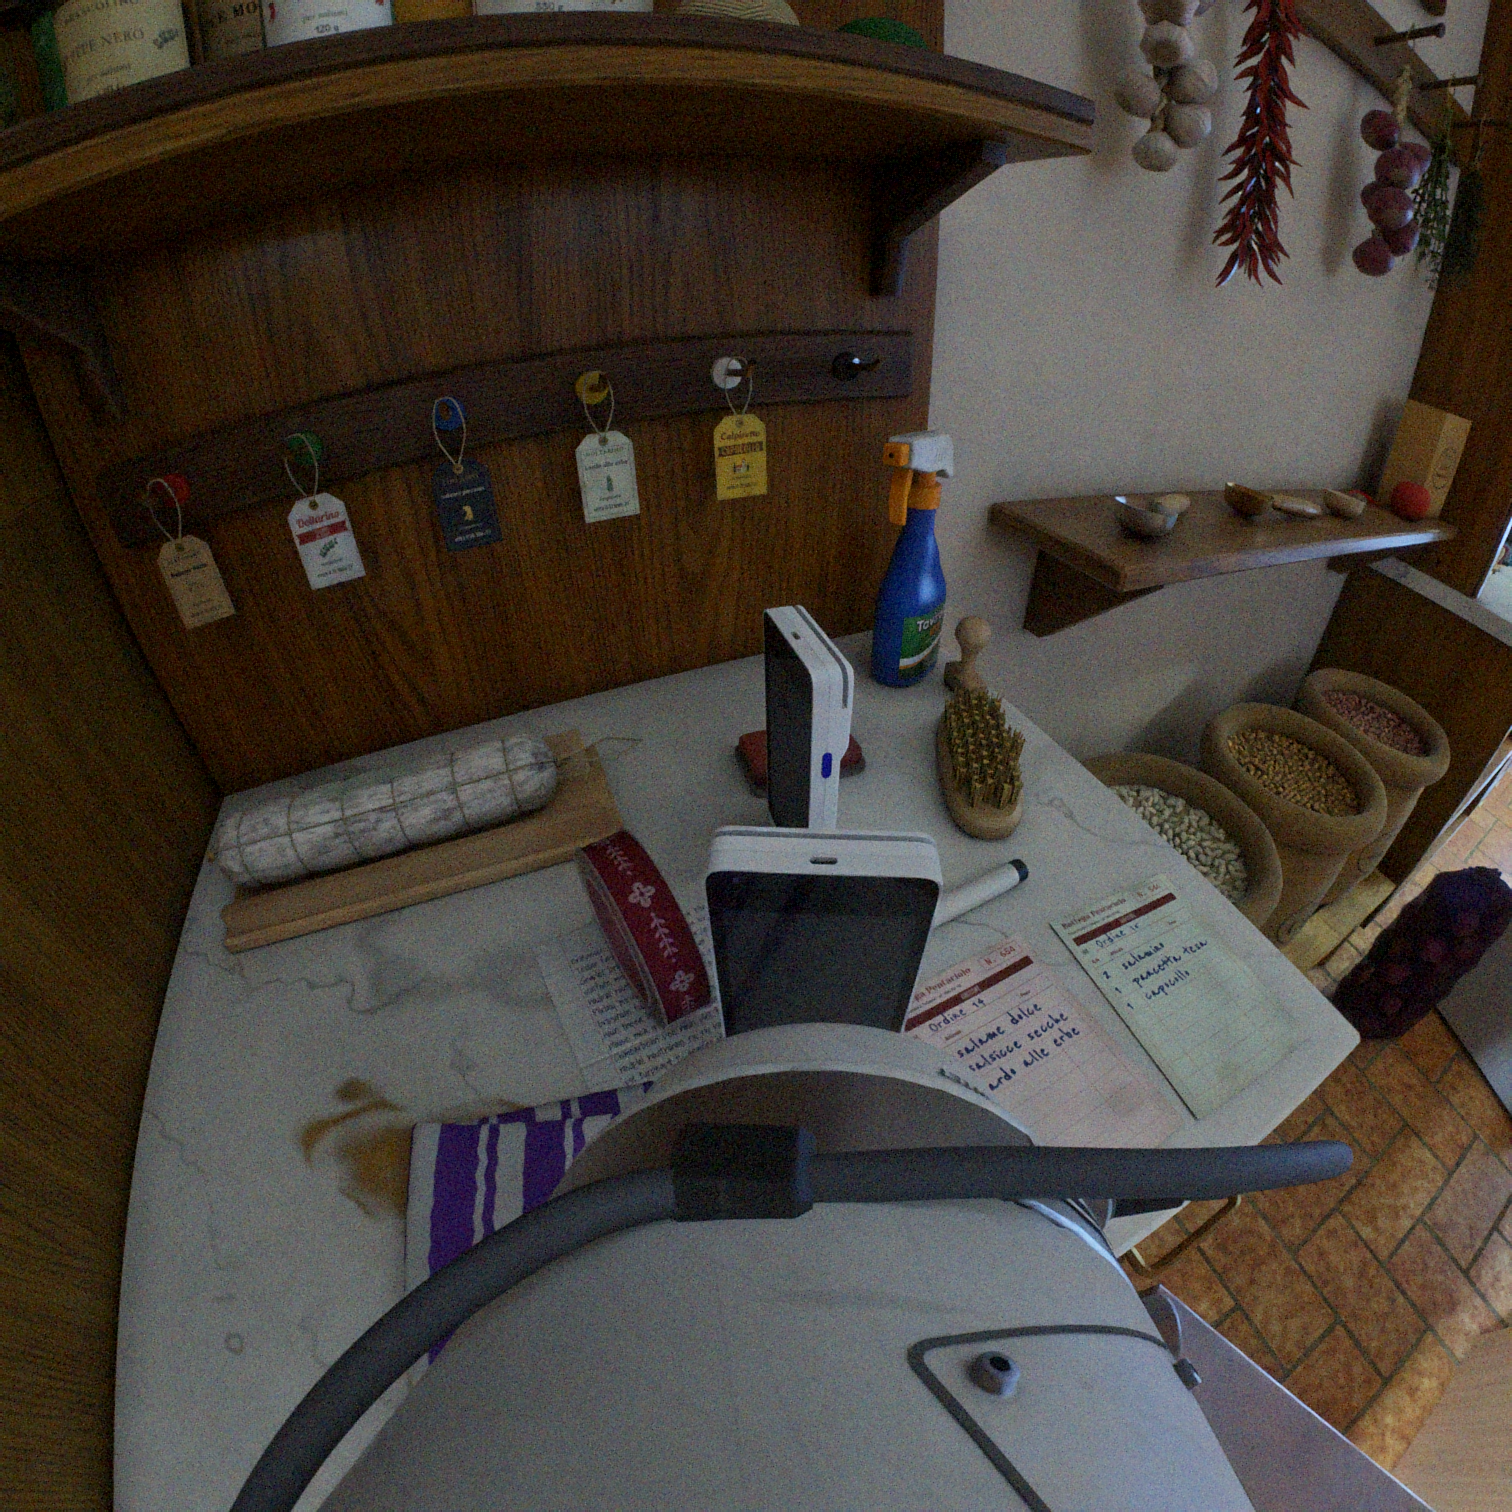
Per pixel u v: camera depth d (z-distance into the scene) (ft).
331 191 0.955
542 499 1.584
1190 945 1.193
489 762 1.375
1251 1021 1.041
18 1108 0.621
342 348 1.170
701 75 0.723
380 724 1.757
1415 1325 2.109
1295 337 2.220
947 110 0.857
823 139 1.084
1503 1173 2.589
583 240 1.234
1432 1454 1.457
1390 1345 2.079
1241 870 2.478
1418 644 3.269
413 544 1.512
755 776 1.594
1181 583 2.911
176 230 0.834
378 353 1.212
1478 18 1.245
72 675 1.033
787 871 0.696
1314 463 2.797
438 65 0.592
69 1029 0.803
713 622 2.007
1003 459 2.112
